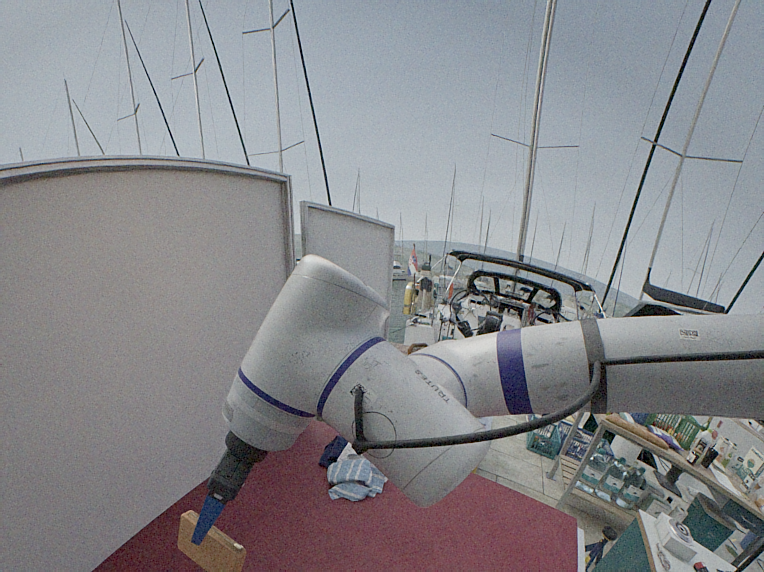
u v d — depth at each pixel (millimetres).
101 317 587
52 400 593
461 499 1029
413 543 907
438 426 230
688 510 1414
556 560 829
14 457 572
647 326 142
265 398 290
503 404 285
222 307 852
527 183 4304
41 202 314
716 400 118
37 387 548
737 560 1035
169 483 1027
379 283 2129
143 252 566
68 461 698
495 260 4504
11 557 650
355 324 235
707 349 105
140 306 650
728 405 111
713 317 95
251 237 772
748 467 957
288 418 308
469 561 850
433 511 994
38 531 696
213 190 576
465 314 5000
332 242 1479
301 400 289
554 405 249
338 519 986
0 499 578
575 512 2020
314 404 281
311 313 230
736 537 1678
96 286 532
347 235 1541
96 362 639
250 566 880
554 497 2143
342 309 224
